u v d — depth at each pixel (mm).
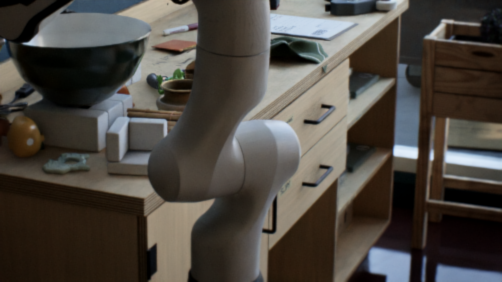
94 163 2292
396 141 5150
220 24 1706
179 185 1741
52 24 2531
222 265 1816
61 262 2242
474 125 5300
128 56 2319
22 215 2255
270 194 1821
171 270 2267
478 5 5570
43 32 2520
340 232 3862
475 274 3809
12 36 1992
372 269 3871
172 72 2933
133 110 2392
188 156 1743
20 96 2719
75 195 2178
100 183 2186
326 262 3414
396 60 3847
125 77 2356
